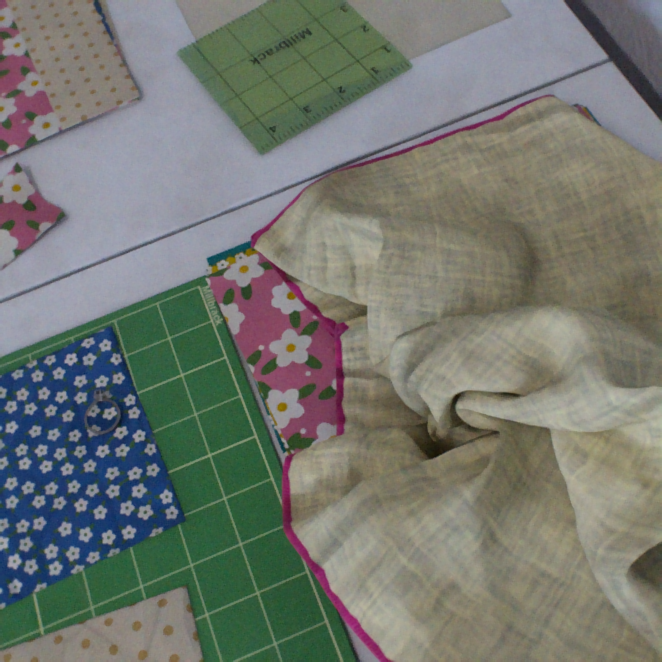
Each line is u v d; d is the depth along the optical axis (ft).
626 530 1.155
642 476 1.201
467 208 1.741
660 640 1.091
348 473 1.404
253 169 1.892
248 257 1.766
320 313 1.671
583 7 2.309
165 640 1.432
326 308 1.676
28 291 1.827
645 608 1.094
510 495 1.231
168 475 1.569
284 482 1.418
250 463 1.562
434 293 1.557
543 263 1.665
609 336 1.212
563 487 1.263
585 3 2.291
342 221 1.614
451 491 1.207
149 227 1.853
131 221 1.867
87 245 1.851
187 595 1.462
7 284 1.829
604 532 1.177
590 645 1.160
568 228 1.689
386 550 1.201
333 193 1.727
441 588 1.190
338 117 1.932
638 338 1.244
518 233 1.666
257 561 1.476
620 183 1.675
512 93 1.901
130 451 1.601
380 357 1.584
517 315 1.265
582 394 1.169
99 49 2.112
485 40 1.985
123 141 1.980
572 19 1.982
